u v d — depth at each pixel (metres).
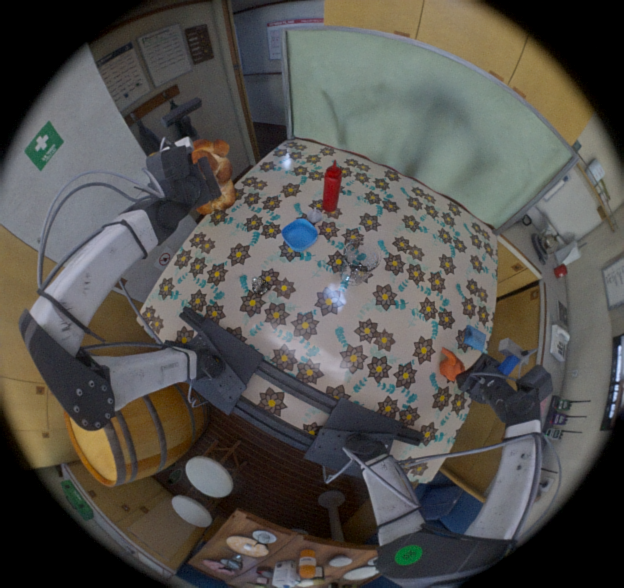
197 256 0.600
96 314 0.630
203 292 0.558
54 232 0.287
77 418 0.057
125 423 0.450
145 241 0.182
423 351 0.502
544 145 0.208
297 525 0.820
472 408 0.790
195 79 0.728
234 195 0.480
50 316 0.058
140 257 0.182
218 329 0.477
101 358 0.138
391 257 0.601
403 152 0.652
